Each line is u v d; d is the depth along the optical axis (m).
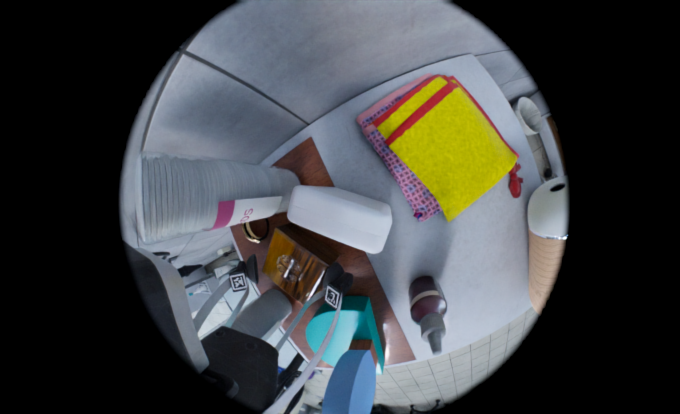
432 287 0.150
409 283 0.191
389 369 1.003
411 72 0.166
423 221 0.174
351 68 0.140
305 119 0.202
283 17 0.059
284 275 0.192
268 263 0.198
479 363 0.732
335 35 0.091
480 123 0.136
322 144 0.209
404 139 0.165
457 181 0.152
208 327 2.103
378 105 0.178
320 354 0.078
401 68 0.161
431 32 0.100
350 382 0.095
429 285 0.155
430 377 0.888
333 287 0.148
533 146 0.578
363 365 0.124
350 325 0.181
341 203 0.106
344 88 0.171
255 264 0.203
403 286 0.193
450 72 0.149
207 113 0.102
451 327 0.174
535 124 0.429
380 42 0.111
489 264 0.156
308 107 0.180
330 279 0.169
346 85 0.167
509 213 0.144
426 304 0.139
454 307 0.173
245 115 0.137
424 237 0.182
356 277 0.209
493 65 0.167
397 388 0.996
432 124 0.154
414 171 0.163
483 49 0.122
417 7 0.067
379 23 0.086
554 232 0.066
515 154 0.125
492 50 0.121
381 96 0.182
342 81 0.157
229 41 0.056
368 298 0.202
